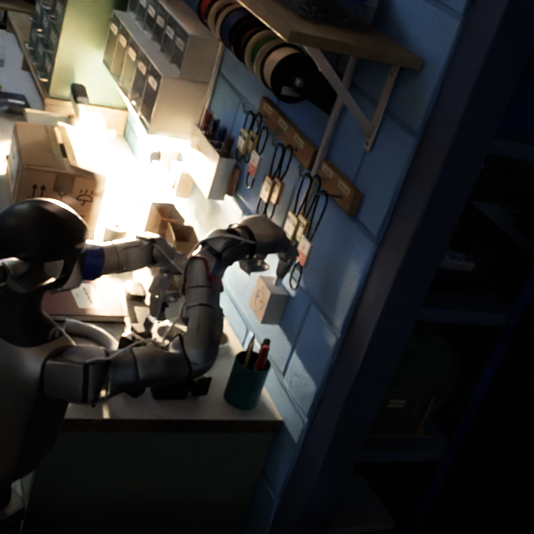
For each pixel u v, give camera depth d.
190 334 1.438
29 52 3.217
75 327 1.844
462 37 1.415
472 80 1.383
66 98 2.882
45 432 1.437
